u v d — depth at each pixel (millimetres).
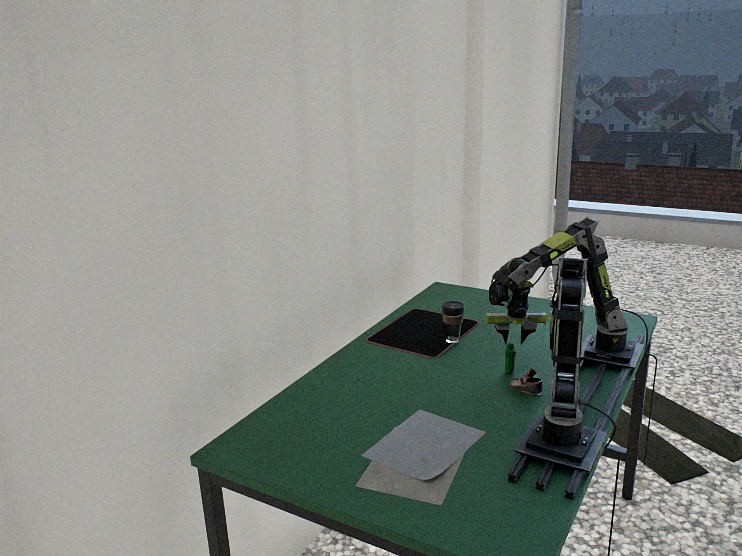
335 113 2293
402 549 1439
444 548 1370
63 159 1402
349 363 2196
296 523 2438
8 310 1340
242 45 1836
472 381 2052
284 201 2104
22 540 1440
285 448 1734
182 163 1700
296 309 2247
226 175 1851
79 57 1402
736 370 3784
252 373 2081
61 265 1432
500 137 3581
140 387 1679
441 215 3240
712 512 2652
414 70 2774
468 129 3362
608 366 2121
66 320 1462
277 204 2075
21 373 1384
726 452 3020
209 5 1708
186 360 1812
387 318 2555
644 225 6294
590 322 2460
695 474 2872
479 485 1564
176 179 1690
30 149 1334
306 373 2136
